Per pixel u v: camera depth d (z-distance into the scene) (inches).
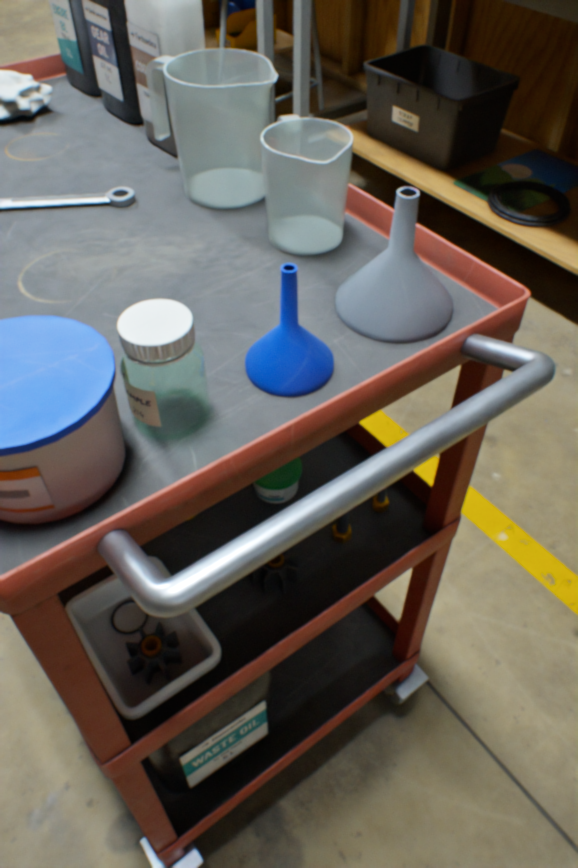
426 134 87.49
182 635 30.22
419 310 23.54
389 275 23.38
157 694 27.14
